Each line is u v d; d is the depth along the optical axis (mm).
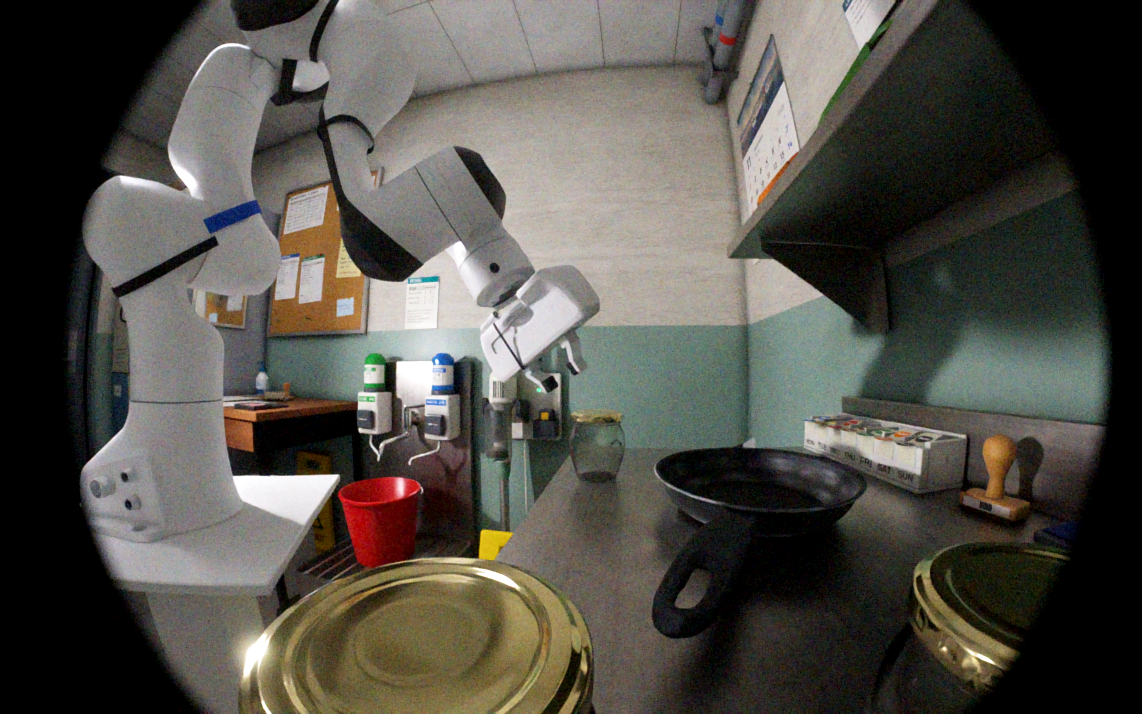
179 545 209
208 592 175
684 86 1205
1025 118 146
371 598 61
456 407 1184
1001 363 255
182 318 256
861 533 230
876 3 325
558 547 247
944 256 332
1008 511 183
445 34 1032
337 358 1338
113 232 177
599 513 313
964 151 211
